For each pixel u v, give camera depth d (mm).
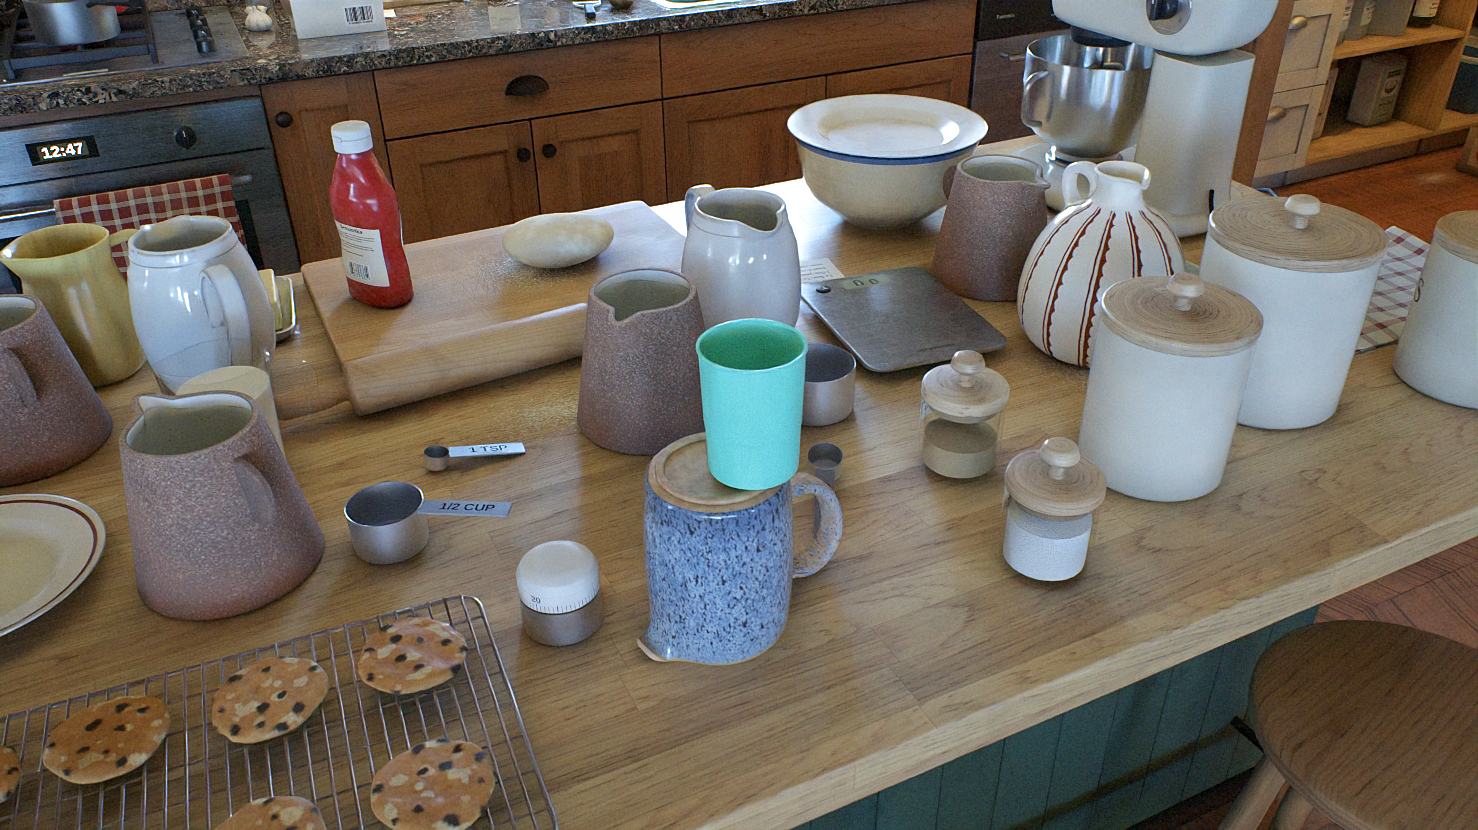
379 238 1263
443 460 1060
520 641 874
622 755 779
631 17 2642
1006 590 919
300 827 696
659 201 2899
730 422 764
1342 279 1029
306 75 2368
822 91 2959
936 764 814
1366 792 1102
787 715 808
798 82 2916
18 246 1165
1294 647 1271
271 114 2395
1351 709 1193
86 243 1207
